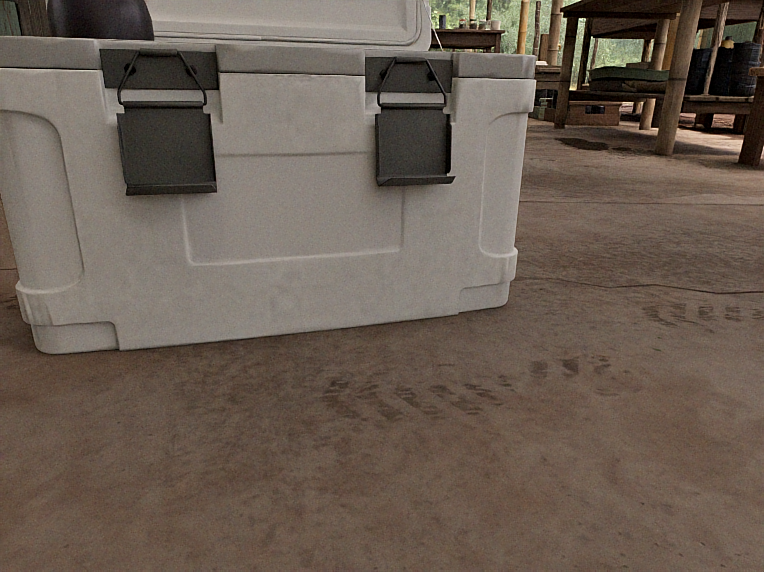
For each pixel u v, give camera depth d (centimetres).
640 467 37.0
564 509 33.2
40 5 150.7
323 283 54.2
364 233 53.9
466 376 48.0
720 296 67.4
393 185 50.9
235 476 35.4
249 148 47.9
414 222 54.9
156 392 44.6
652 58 300.0
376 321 57.4
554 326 58.2
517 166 57.4
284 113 47.7
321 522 31.9
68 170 44.7
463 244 57.6
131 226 47.4
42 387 45.0
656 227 99.4
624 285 70.4
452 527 31.7
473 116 53.1
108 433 39.4
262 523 31.7
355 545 30.4
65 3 56.7
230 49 45.1
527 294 66.8
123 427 40.1
